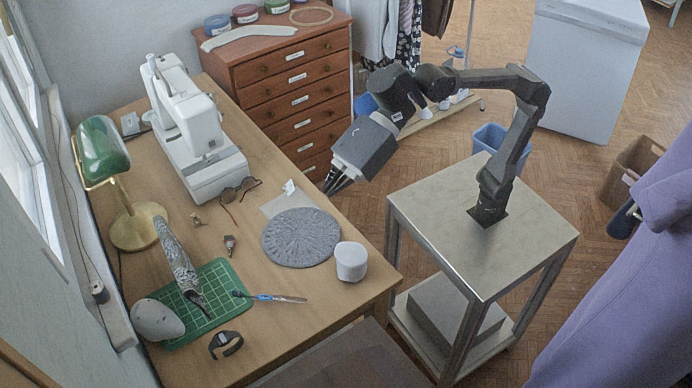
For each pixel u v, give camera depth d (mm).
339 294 1046
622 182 2034
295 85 1862
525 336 1714
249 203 1255
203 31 1803
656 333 653
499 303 1831
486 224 1188
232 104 1594
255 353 946
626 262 765
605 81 2168
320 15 1846
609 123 2319
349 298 1038
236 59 1611
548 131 2616
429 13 2065
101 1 1506
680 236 552
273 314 1013
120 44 1670
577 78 2245
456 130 2631
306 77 1870
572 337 851
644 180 576
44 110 1194
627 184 2012
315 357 917
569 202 2209
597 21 1950
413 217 1220
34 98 1081
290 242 1147
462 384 1595
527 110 970
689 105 2865
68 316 518
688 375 1252
